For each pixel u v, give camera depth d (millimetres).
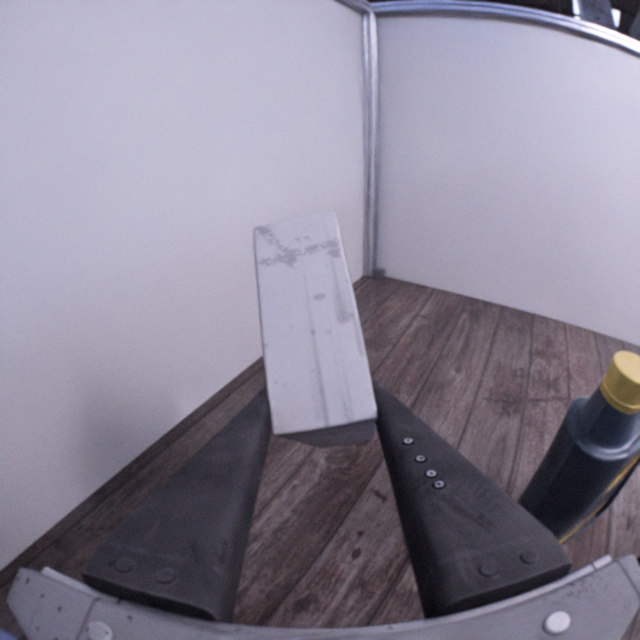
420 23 629
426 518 76
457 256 898
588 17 1393
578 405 245
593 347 691
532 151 662
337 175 789
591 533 311
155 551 62
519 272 819
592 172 594
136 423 472
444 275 944
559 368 637
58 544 314
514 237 788
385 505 419
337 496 436
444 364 676
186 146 428
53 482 344
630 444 192
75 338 361
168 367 510
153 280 450
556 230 715
